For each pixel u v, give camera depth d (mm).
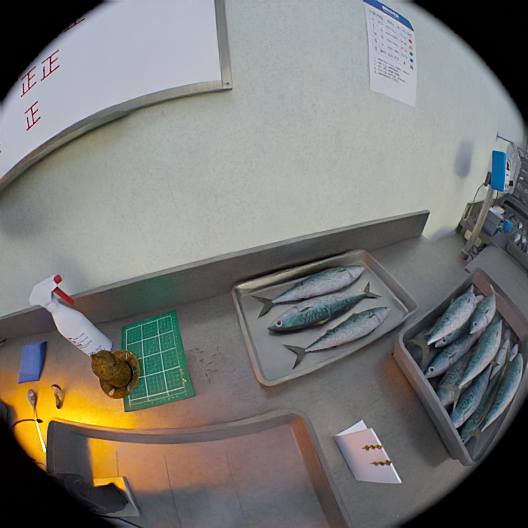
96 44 101
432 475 105
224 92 252
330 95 292
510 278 391
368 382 305
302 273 533
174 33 145
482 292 379
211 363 372
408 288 473
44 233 267
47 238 277
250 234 458
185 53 177
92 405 262
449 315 289
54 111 141
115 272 400
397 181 484
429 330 338
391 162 434
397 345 295
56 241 292
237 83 247
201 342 412
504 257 494
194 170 329
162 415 278
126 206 322
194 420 276
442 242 781
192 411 290
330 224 513
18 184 177
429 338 283
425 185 533
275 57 225
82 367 332
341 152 384
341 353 329
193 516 118
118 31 103
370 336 380
